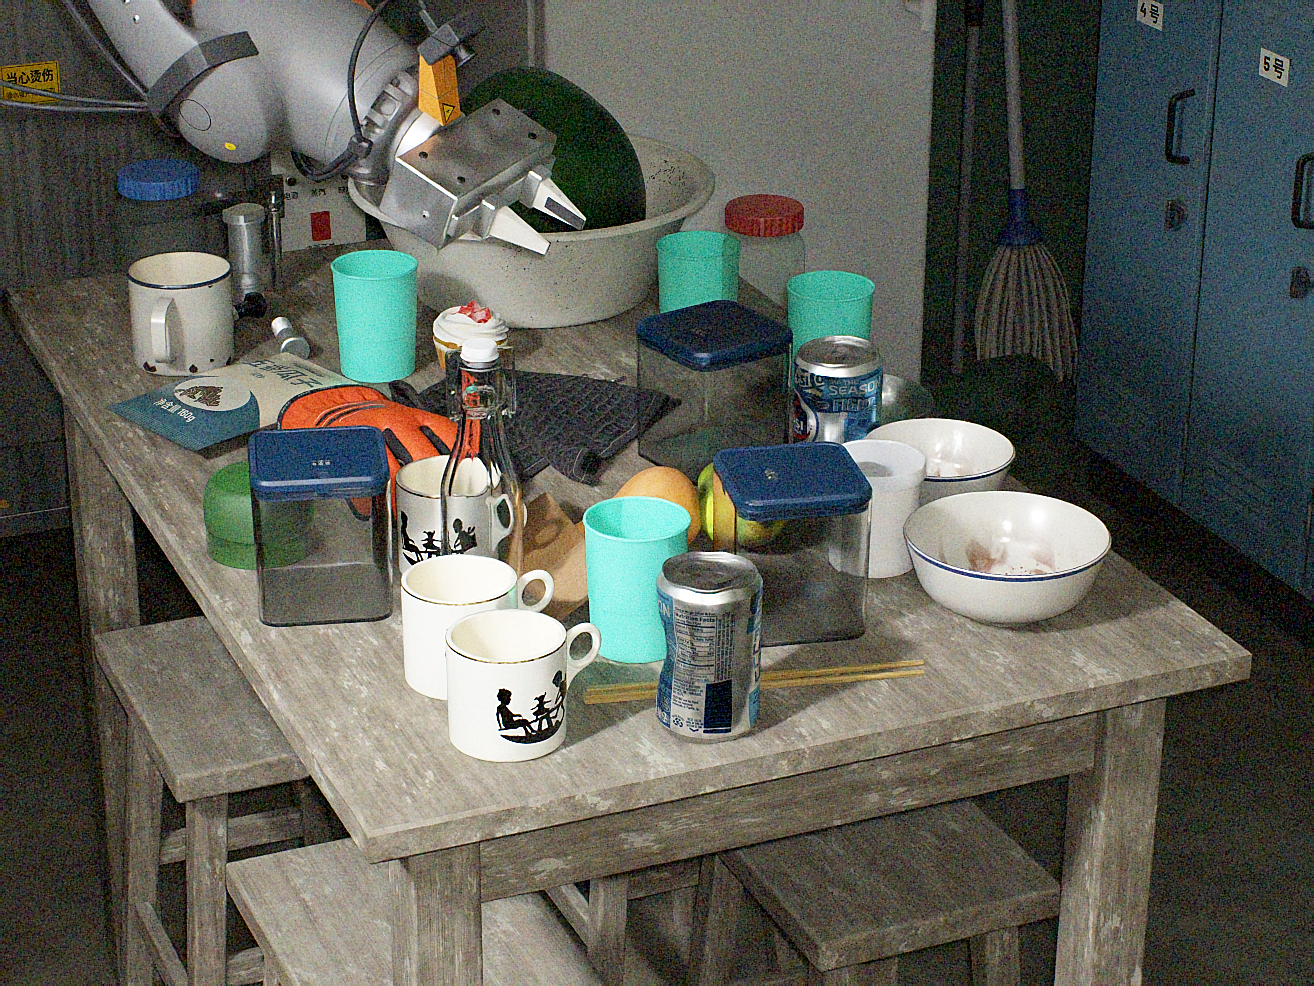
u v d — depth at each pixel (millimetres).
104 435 2457
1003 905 2343
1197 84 3725
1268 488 3715
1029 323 4520
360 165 2068
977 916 2336
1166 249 3854
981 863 2395
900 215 3951
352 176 2091
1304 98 3518
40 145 3530
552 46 3658
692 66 3744
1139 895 2204
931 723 2011
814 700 2031
